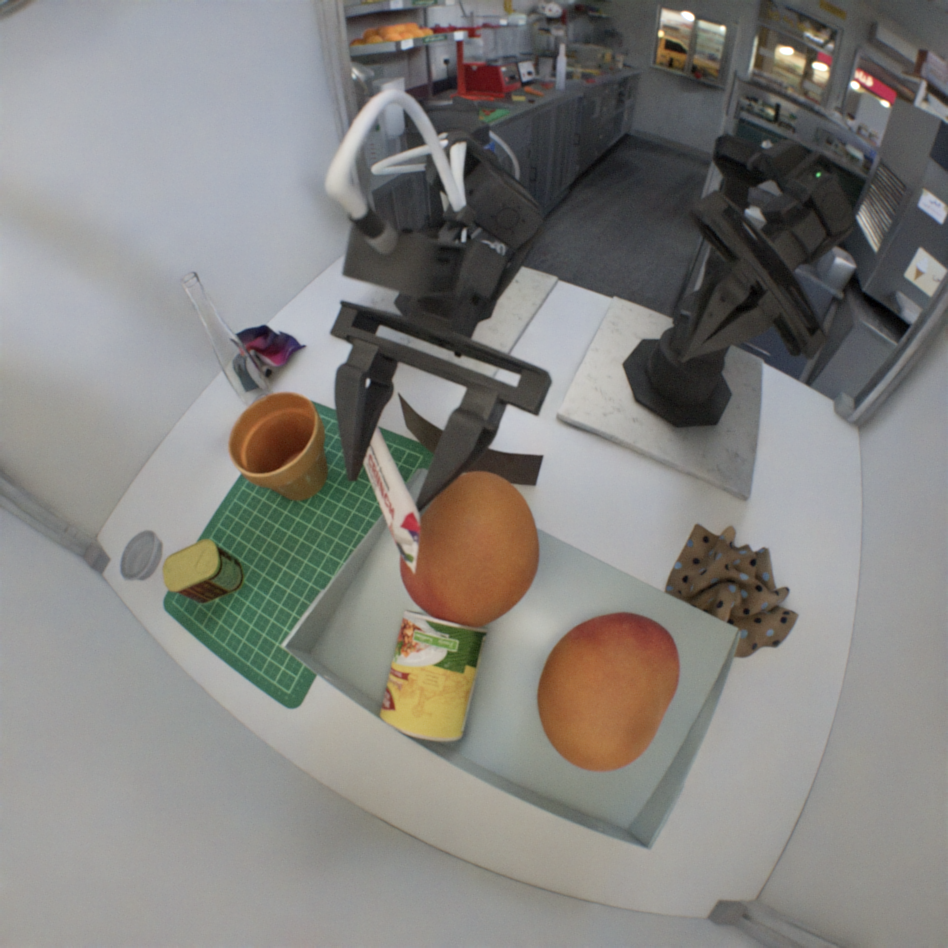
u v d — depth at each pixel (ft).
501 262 0.885
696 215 0.875
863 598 1.667
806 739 1.394
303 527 2.034
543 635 1.281
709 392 2.189
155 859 0.411
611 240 8.093
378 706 1.211
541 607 1.313
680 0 6.828
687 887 1.094
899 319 2.911
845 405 2.267
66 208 1.085
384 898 0.760
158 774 0.734
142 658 1.381
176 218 1.749
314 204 2.669
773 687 1.563
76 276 1.338
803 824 1.109
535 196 7.391
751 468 2.102
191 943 0.239
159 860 0.417
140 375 2.001
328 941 0.460
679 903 1.049
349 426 0.912
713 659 1.177
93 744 0.613
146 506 2.101
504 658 1.268
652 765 1.077
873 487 1.934
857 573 1.798
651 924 0.921
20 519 1.320
